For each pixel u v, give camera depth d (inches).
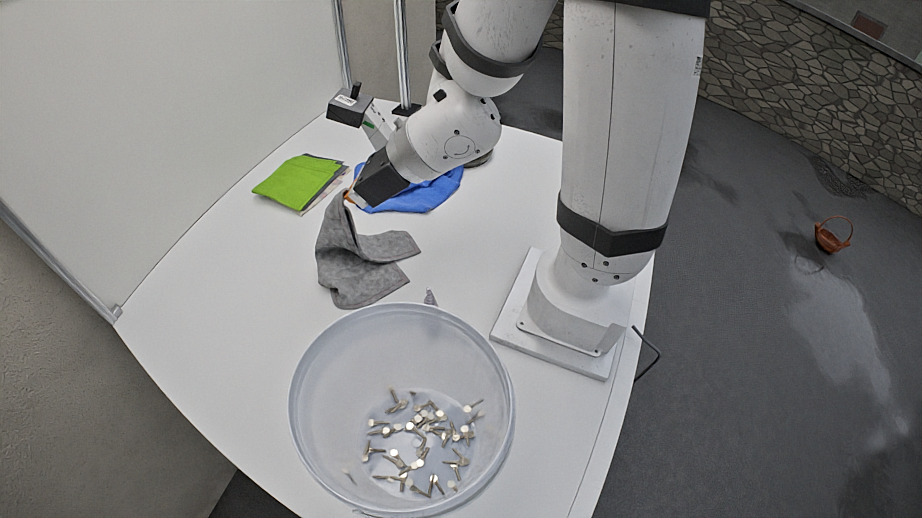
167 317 20.31
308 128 35.06
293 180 28.60
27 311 13.75
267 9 23.90
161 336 19.31
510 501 14.62
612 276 10.56
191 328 19.94
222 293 21.86
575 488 14.86
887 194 98.37
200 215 26.70
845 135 98.66
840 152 104.91
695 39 5.20
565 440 16.53
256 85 27.14
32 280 13.93
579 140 7.98
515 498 14.71
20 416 13.19
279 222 26.15
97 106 14.32
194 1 17.40
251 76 26.14
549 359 19.09
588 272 10.92
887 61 68.34
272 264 23.54
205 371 18.13
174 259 23.71
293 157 31.23
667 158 7.19
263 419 16.72
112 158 16.83
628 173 7.72
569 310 17.46
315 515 13.72
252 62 25.49
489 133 14.19
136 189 19.64
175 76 19.21
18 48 8.44
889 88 73.49
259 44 25.19
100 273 18.12
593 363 18.70
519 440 16.65
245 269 23.22
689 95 6.07
